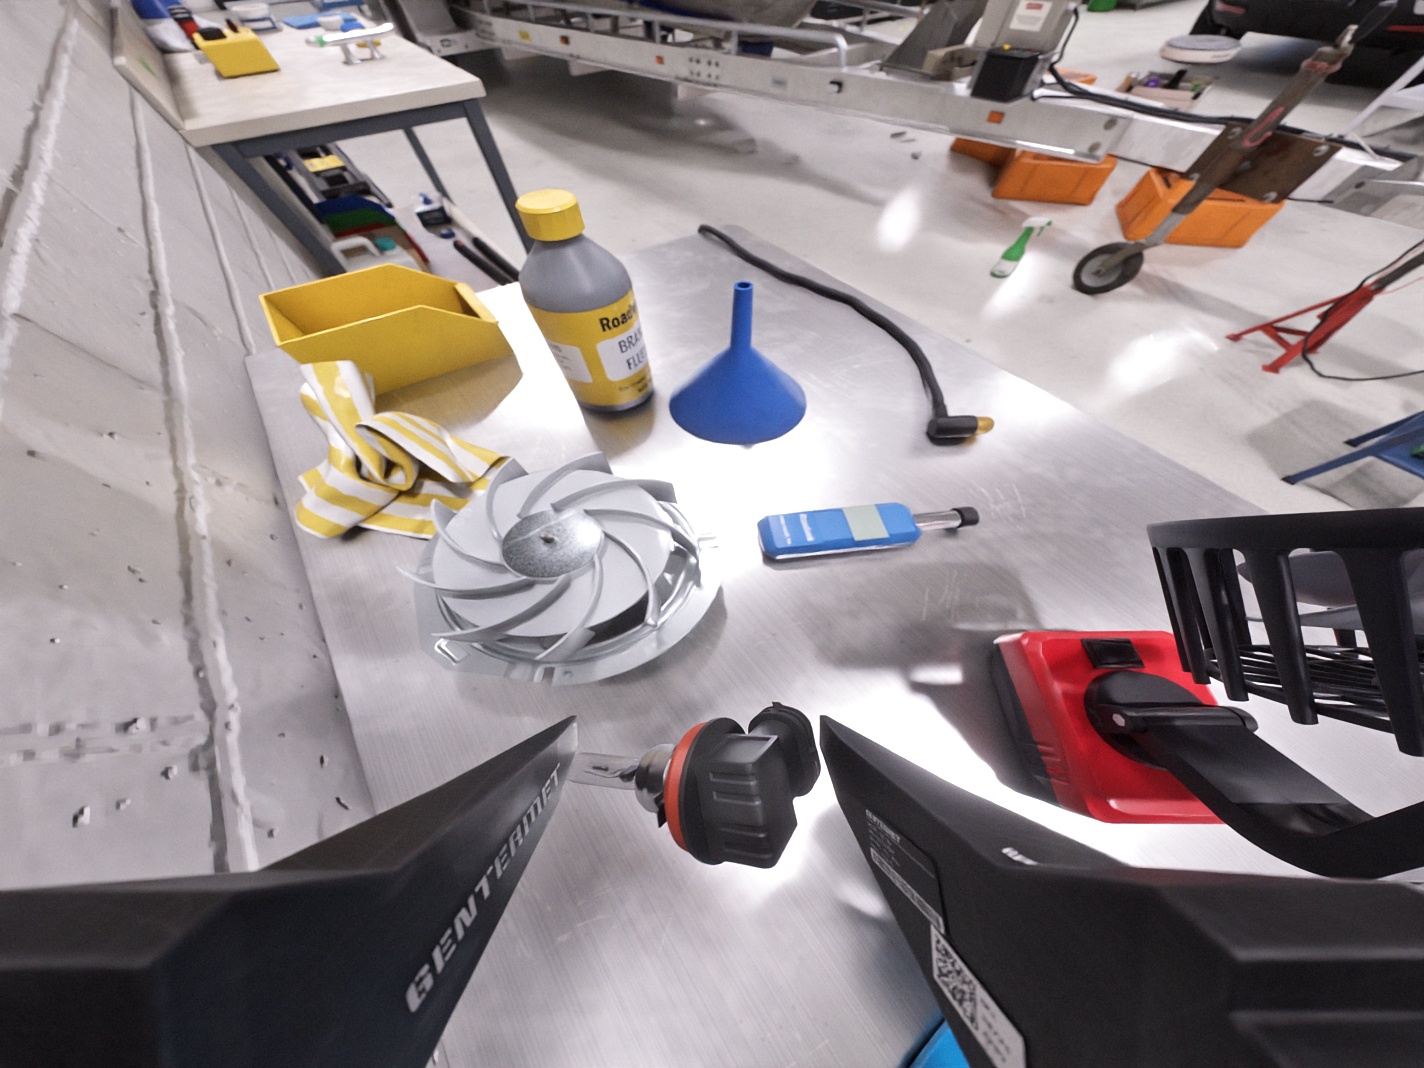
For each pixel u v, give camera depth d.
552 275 0.268
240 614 0.244
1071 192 2.304
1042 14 1.462
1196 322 1.768
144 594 0.205
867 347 0.423
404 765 0.241
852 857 0.212
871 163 2.733
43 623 0.165
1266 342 1.687
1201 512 0.310
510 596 0.216
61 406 0.233
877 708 0.248
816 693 0.253
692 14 2.517
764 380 0.335
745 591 0.289
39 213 0.324
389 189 2.775
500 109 3.579
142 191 0.519
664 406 0.388
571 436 0.372
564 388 0.406
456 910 0.063
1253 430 1.450
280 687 0.236
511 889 0.077
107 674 0.172
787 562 0.300
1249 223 1.961
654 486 0.249
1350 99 3.040
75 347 0.269
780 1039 0.181
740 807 0.080
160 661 0.192
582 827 0.222
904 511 0.293
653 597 0.206
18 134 0.370
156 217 0.505
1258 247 2.054
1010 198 2.396
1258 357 1.642
